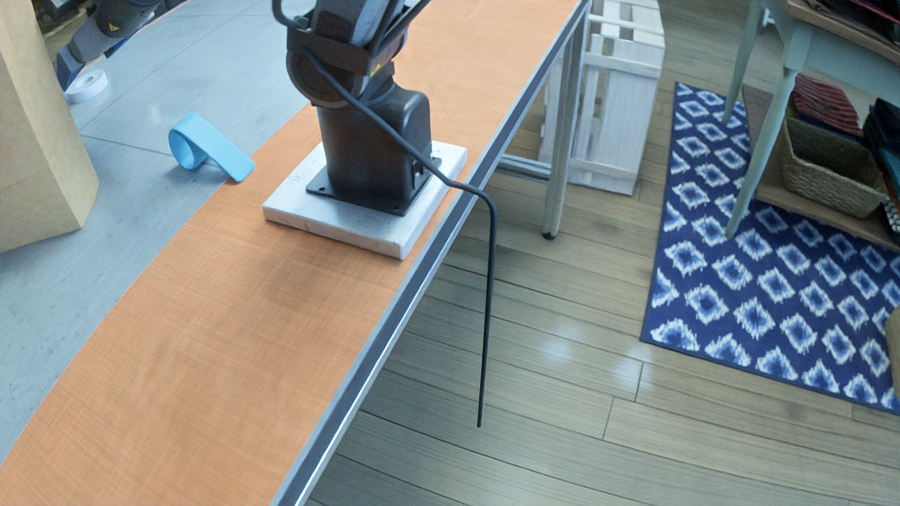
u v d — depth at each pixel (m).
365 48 0.344
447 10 0.770
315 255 0.427
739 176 1.647
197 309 0.392
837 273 1.344
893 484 0.884
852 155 1.295
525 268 1.395
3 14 0.309
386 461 1.056
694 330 1.238
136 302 0.397
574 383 1.165
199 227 0.454
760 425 1.055
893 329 1.136
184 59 0.711
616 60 1.265
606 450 1.053
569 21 0.751
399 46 0.398
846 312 1.244
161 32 0.814
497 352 1.228
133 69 0.713
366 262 0.420
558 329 1.265
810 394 1.091
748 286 1.324
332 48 0.329
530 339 1.248
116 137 0.574
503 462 1.049
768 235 1.455
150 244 0.441
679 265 1.382
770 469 0.979
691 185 1.609
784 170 1.293
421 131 0.413
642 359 1.198
